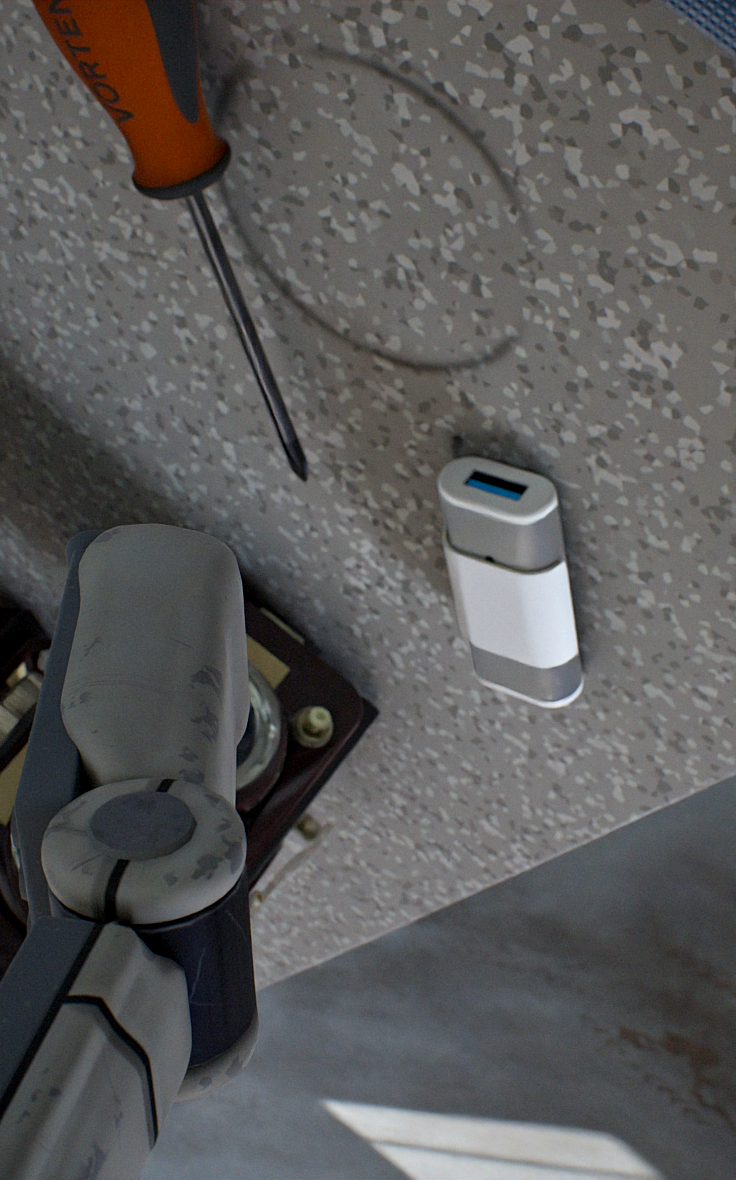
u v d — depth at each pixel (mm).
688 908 2266
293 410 391
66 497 469
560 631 376
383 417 376
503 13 289
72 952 103
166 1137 4176
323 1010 3128
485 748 441
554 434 351
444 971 2764
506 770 443
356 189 335
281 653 438
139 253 383
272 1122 3687
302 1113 3551
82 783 120
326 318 365
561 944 2507
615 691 397
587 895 2378
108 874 108
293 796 424
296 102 328
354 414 381
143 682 126
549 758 429
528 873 2422
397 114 317
